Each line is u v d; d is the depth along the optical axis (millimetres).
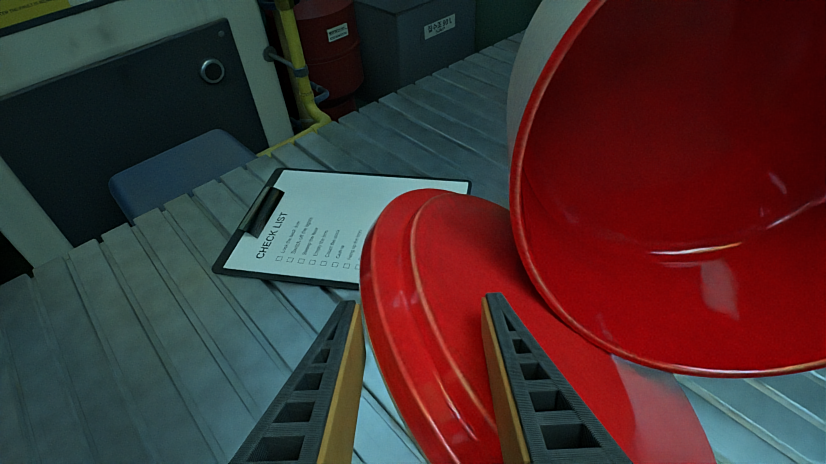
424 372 105
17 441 462
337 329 103
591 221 204
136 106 1109
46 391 501
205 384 496
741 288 180
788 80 162
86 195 1128
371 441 442
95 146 1089
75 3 948
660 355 158
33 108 970
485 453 98
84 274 625
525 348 94
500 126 813
